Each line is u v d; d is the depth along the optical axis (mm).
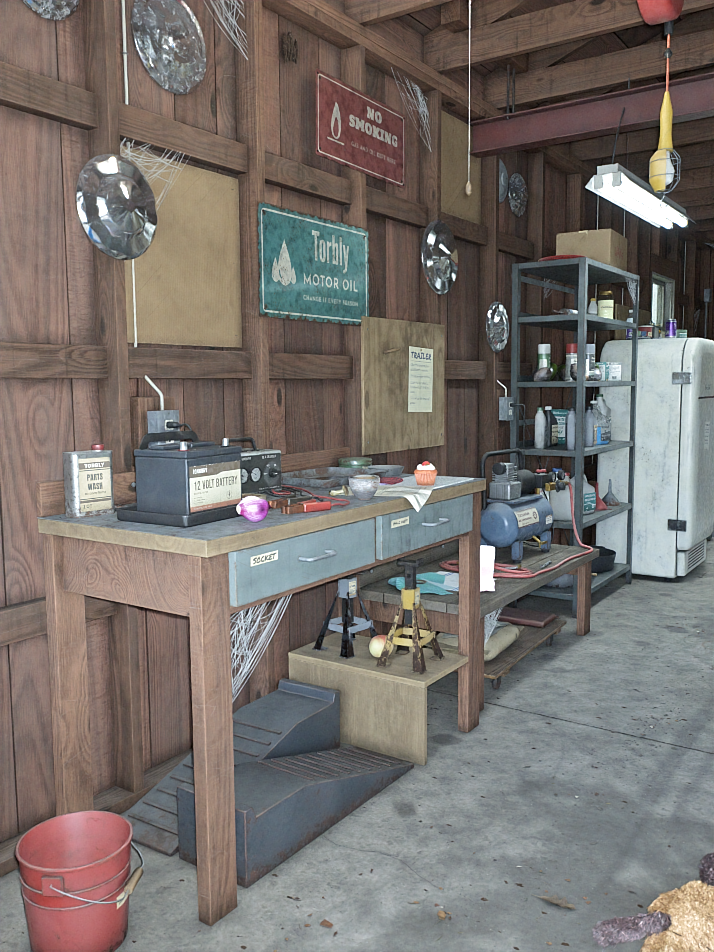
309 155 3135
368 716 2833
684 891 1895
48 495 2154
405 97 3664
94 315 2378
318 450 3115
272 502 2244
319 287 3075
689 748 2842
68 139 2278
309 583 2136
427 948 1842
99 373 2345
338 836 2302
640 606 4642
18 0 2134
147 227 2376
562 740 2908
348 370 3338
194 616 1857
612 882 2079
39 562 2272
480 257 4322
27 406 2217
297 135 3072
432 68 3711
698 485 5128
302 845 2241
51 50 2219
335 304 3162
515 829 2330
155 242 2536
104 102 2274
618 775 2645
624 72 3836
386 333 3448
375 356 3389
